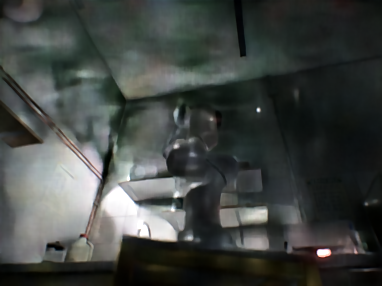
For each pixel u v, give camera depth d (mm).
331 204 1650
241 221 1644
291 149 1986
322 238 1179
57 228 1655
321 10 2077
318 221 1231
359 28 2174
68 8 2077
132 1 2088
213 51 2395
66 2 2061
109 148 2404
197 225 680
